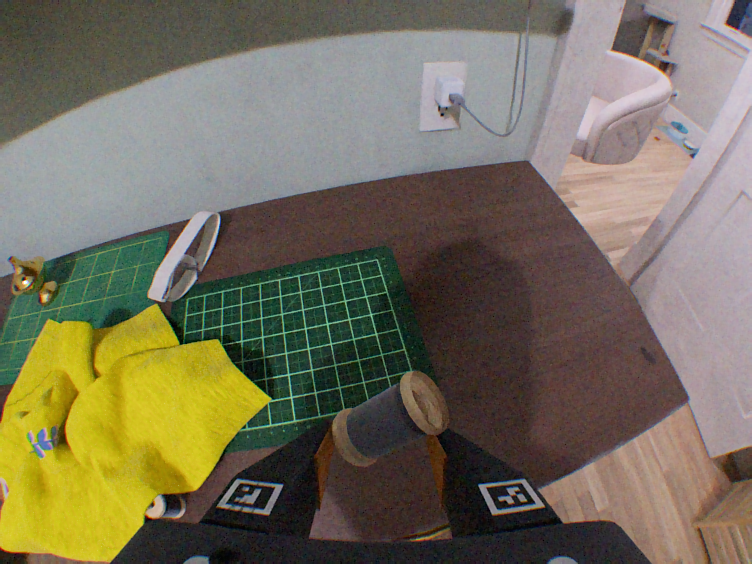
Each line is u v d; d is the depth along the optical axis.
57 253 0.481
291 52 0.366
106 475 0.235
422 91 0.448
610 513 0.831
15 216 0.387
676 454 0.909
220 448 0.278
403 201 0.498
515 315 0.377
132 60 0.305
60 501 0.223
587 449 0.278
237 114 0.413
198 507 0.253
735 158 0.719
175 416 0.274
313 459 0.100
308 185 0.542
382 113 0.469
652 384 0.310
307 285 0.406
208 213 0.426
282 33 0.344
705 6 1.640
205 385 0.282
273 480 0.076
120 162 0.405
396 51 0.396
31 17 0.203
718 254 0.864
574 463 0.271
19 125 0.291
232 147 0.450
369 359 0.348
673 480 0.850
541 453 0.281
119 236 0.505
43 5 0.201
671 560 0.665
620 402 0.303
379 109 0.463
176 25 0.294
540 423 0.300
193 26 0.303
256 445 0.292
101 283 0.414
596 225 1.652
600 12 0.359
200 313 0.383
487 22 0.380
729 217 0.796
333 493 0.268
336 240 0.453
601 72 0.896
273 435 0.299
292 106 0.427
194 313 0.383
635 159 2.091
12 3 0.178
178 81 0.350
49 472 0.229
